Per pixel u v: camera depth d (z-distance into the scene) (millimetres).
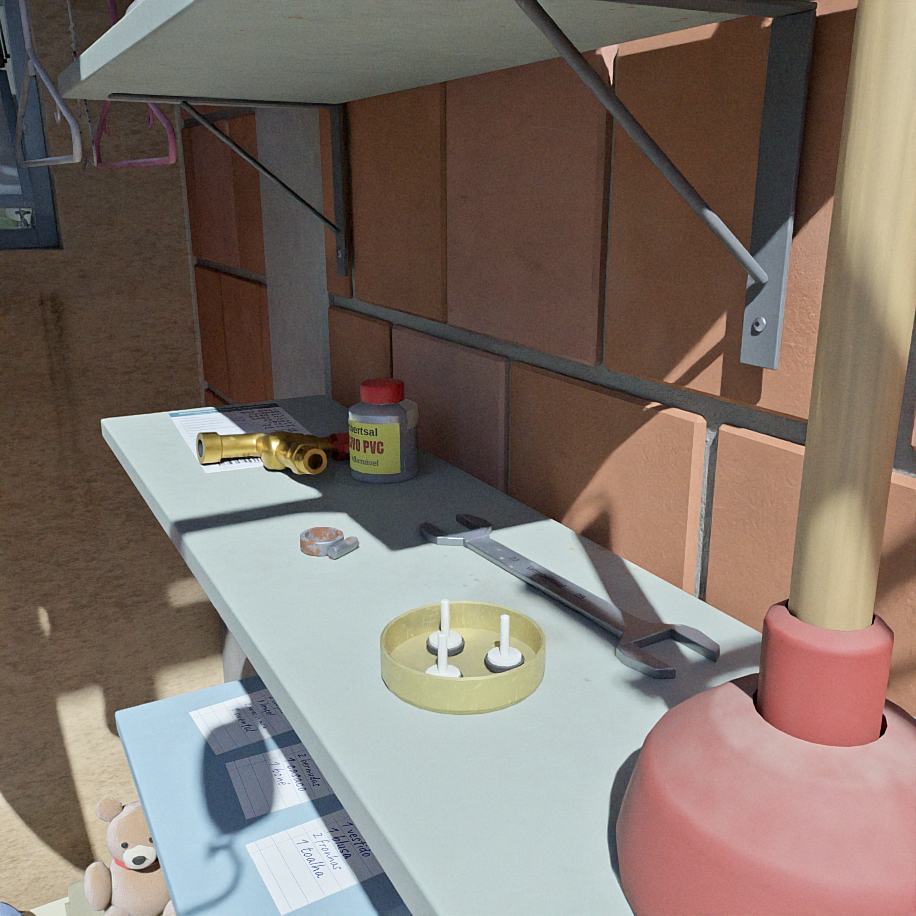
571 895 286
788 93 393
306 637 448
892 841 239
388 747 360
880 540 249
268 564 534
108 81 659
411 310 776
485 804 327
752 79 421
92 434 1446
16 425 1391
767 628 266
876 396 235
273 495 654
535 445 629
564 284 569
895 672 399
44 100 1305
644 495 531
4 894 1567
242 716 920
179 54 520
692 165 460
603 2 373
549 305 587
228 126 1182
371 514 615
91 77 638
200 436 717
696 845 253
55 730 1537
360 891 695
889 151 218
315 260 945
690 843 254
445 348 725
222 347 1360
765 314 420
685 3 361
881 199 222
